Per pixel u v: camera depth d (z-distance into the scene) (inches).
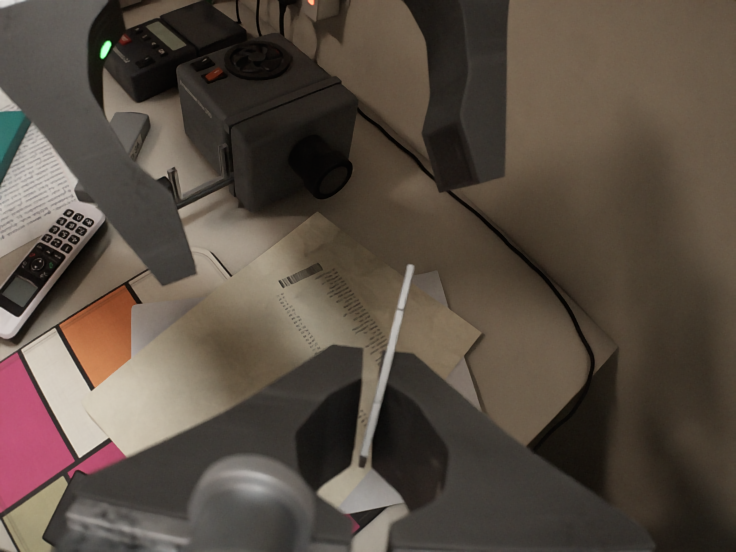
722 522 19.07
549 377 18.77
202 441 3.39
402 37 21.06
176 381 16.53
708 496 19.23
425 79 21.38
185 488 2.86
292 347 17.79
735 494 17.86
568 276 20.60
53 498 13.83
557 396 18.39
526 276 21.14
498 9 5.51
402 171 23.29
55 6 4.00
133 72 22.07
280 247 20.03
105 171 4.29
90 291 17.88
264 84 19.04
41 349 16.30
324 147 18.75
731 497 18.11
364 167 23.08
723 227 13.99
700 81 12.39
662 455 20.67
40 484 13.96
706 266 15.13
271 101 18.55
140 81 22.50
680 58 12.53
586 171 17.37
